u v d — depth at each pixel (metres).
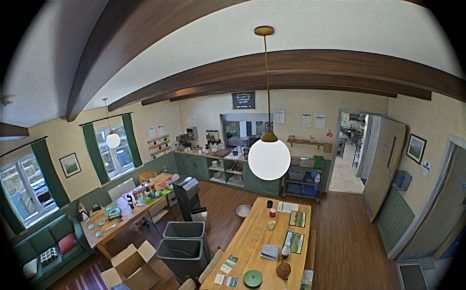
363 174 3.455
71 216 1.740
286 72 0.940
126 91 1.602
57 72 0.359
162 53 0.711
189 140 4.760
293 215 1.794
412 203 1.089
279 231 1.582
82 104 0.813
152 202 2.230
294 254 1.250
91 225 1.521
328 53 0.710
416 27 0.157
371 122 2.965
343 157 5.081
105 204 2.527
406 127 1.391
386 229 1.567
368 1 0.187
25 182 0.937
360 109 2.304
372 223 1.994
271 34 0.571
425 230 0.793
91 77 0.393
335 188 3.336
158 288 1.399
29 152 0.999
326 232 2.158
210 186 4.047
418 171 1.070
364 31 0.370
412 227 0.948
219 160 4.318
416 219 0.915
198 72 1.192
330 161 2.976
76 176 1.929
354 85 1.314
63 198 1.588
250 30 0.561
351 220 2.246
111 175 2.792
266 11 0.390
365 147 3.249
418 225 0.878
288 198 3.270
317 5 0.302
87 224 1.527
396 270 0.969
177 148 4.620
